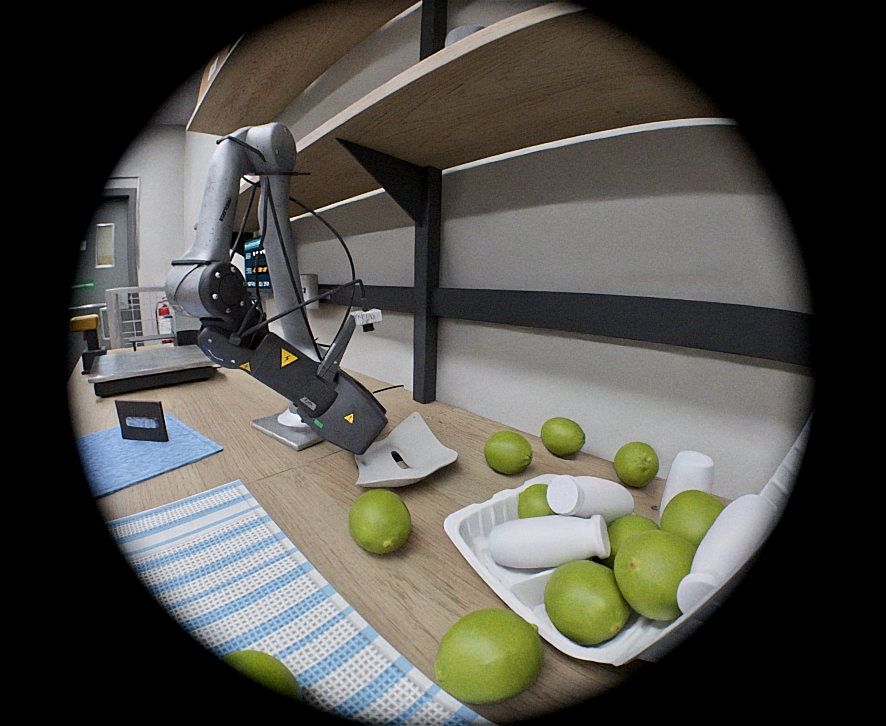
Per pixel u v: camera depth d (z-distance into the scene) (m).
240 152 0.385
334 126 0.464
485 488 0.431
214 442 0.507
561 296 0.498
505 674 0.163
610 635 0.197
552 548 0.262
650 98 0.334
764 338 0.329
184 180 2.945
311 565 0.289
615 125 0.416
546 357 0.574
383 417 0.446
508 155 0.569
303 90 1.016
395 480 0.377
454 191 0.663
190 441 0.503
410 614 0.249
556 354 0.560
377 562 0.303
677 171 0.398
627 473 0.411
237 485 0.402
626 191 0.448
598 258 0.491
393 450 0.481
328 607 0.247
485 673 0.164
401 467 0.475
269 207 0.442
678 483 0.305
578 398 0.543
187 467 0.435
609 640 0.208
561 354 0.554
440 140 0.511
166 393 0.726
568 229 0.517
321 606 0.247
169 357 0.844
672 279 0.425
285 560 0.292
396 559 0.308
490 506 0.346
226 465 0.451
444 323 0.731
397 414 0.671
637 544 0.203
